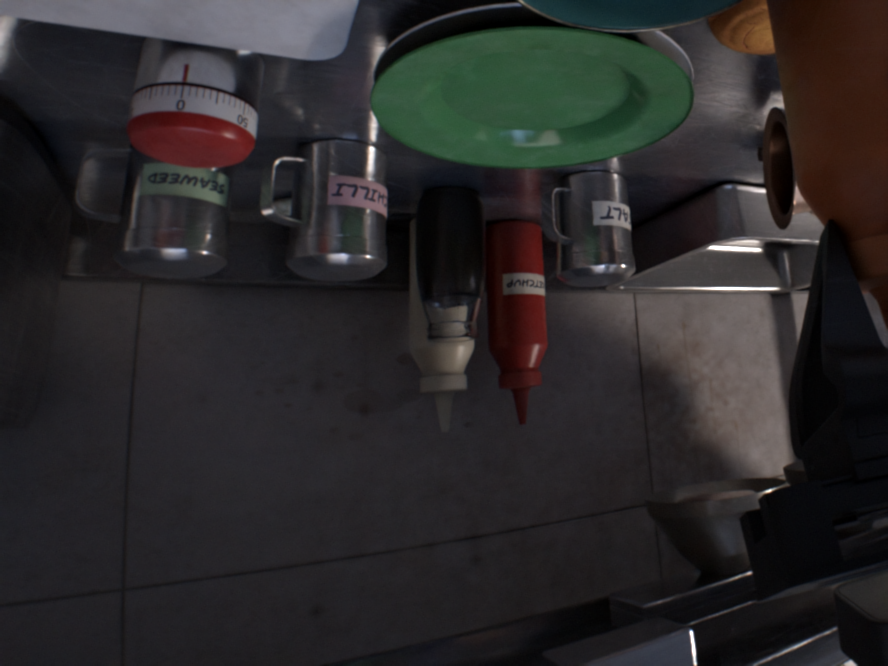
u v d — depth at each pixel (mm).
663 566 804
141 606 491
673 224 716
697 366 928
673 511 626
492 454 723
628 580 770
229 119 315
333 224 443
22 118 365
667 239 721
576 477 773
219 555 539
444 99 391
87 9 265
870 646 227
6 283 343
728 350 969
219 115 310
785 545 162
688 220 694
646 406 860
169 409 550
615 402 835
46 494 475
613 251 574
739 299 1010
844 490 172
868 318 207
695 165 613
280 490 587
